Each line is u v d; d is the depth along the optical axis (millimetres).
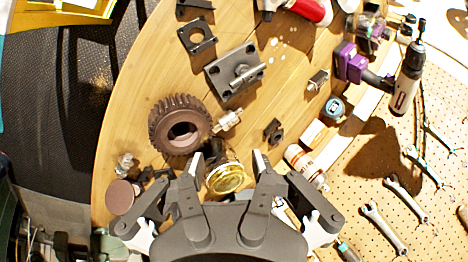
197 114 216
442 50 163
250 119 335
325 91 405
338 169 411
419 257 128
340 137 453
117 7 589
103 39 660
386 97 353
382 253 222
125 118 210
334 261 312
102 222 320
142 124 230
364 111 407
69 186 1051
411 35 246
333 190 403
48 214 1024
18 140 542
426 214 164
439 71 182
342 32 292
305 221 78
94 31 599
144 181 298
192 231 64
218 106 278
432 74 206
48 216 1035
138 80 189
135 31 736
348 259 269
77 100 765
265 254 57
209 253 60
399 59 317
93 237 305
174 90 224
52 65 538
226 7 178
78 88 730
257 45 236
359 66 284
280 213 526
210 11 174
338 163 416
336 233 64
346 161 399
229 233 71
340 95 460
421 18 81
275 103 339
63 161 905
